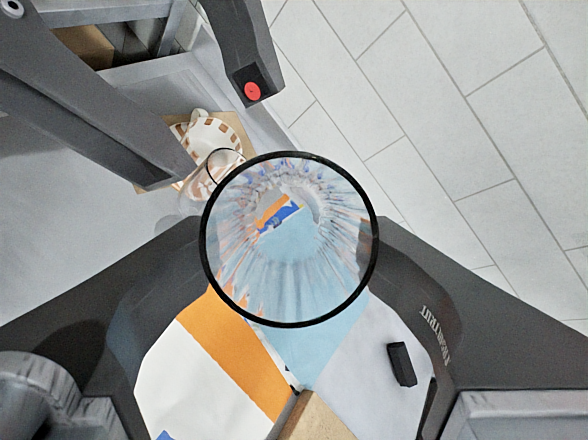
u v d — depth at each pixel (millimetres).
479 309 77
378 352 641
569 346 67
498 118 425
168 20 542
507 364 63
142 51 740
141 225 439
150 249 100
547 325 72
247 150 568
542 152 419
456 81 427
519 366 62
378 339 654
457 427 59
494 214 502
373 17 438
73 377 59
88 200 409
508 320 74
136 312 86
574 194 427
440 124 470
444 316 84
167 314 101
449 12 390
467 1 375
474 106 432
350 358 590
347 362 582
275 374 485
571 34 343
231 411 427
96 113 82
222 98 620
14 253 346
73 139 97
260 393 460
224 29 151
